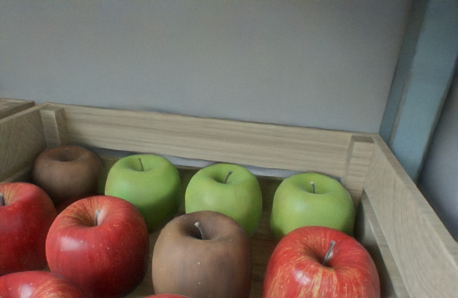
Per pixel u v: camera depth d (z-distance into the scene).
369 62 0.326
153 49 0.365
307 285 0.197
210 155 0.362
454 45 0.271
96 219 0.245
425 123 0.301
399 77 0.307
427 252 0.184
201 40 0.350
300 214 0.274
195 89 0.374
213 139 0.353
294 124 0.367
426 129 0.303
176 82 0.375
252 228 0.303
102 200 0.259
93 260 0.221
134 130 0.368
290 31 0.329
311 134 0.329
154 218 0.309
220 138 0.351
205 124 0.348
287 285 0.206
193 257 0.208
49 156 0.328
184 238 0.219
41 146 0.371
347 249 0.220
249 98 0.365
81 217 0.248
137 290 0.261
